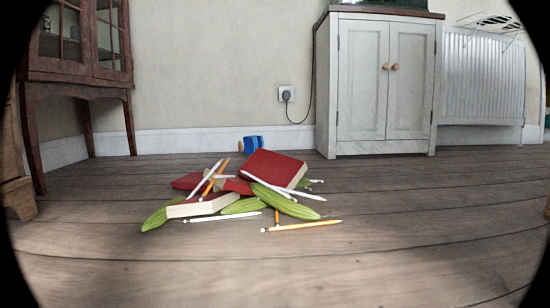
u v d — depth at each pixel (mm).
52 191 793
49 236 484
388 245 455
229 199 597
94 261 409
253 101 1458
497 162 1064
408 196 698
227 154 1407
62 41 791
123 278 369
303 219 575
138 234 513
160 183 880
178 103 1438
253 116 1478
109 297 325
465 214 561
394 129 1194
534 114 1567
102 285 349
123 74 1245
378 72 1130
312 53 1412
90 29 952
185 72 1399
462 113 1412
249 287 357
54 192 783
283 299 332
